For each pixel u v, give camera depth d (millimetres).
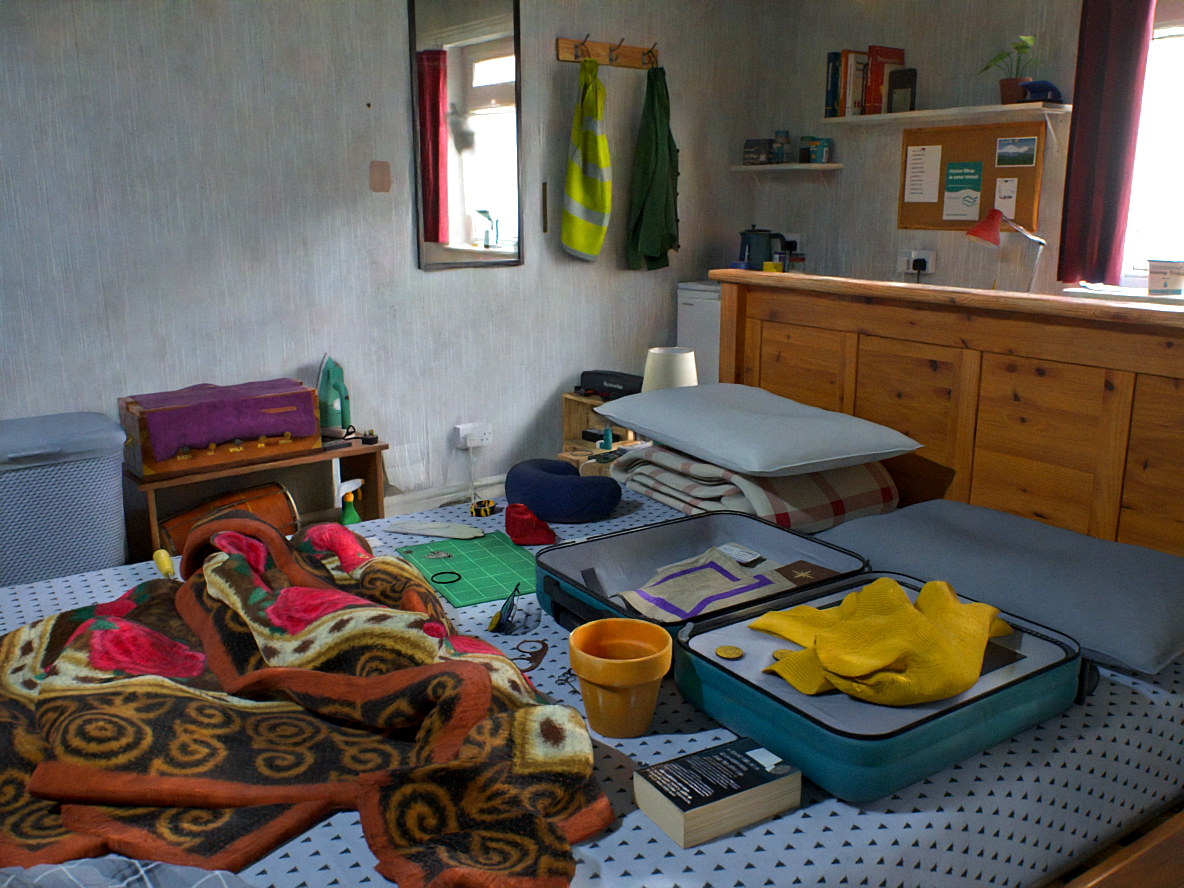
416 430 3756
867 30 4074
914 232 4040
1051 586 1670
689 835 1159
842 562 1806
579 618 1689
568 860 1083
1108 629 1569
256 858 1146
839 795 1226
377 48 3403
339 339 3503
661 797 1188
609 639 1475
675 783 1207
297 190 3319
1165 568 1736
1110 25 3241
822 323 2628
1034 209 3632
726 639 1479
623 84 4069
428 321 3707
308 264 3387
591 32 3929
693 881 1104
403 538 2221
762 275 2706
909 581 1685
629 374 3992
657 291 4378
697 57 4286
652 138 4025
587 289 4138
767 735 1301
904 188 4035
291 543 1804
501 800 1145
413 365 3701
